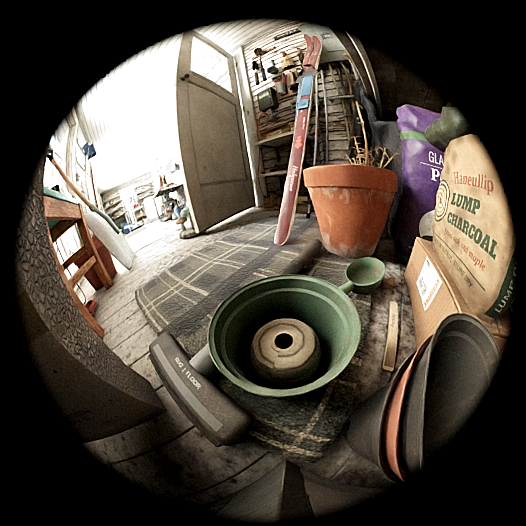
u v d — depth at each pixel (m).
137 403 0.064
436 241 0.139
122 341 0.203
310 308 0.151
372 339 0.171
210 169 0.724
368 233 0.286
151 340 0.214
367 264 0.272
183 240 0.772
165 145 2.172
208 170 0.711
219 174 0.812
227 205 0.939
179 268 0.439
